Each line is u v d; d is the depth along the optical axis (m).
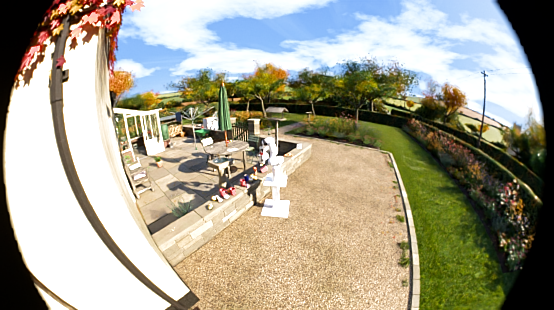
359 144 6.265
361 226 2.107
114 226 0.482
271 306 1.100
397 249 1.532
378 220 2.164
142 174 2.924
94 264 0.304
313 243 1.913
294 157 3.785
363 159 4.722
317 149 5.650
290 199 2.902
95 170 0.396
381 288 1.081
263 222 2.333
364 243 1.785
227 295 1.186
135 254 0.579
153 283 0.614
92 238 0.342
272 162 2.231
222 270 1.490
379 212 2.345
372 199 2.729
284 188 3.266
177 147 6.429
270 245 1.908
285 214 2.493
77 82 0.221
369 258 1.531
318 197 2.933
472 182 2.129
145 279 0.552
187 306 0.915
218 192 3.252
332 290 1.223
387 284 1.100
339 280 1.329
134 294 0.491
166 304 0.715
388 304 0.855
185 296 0.908
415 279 0.983
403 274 1.138
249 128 5.652
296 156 3.880
